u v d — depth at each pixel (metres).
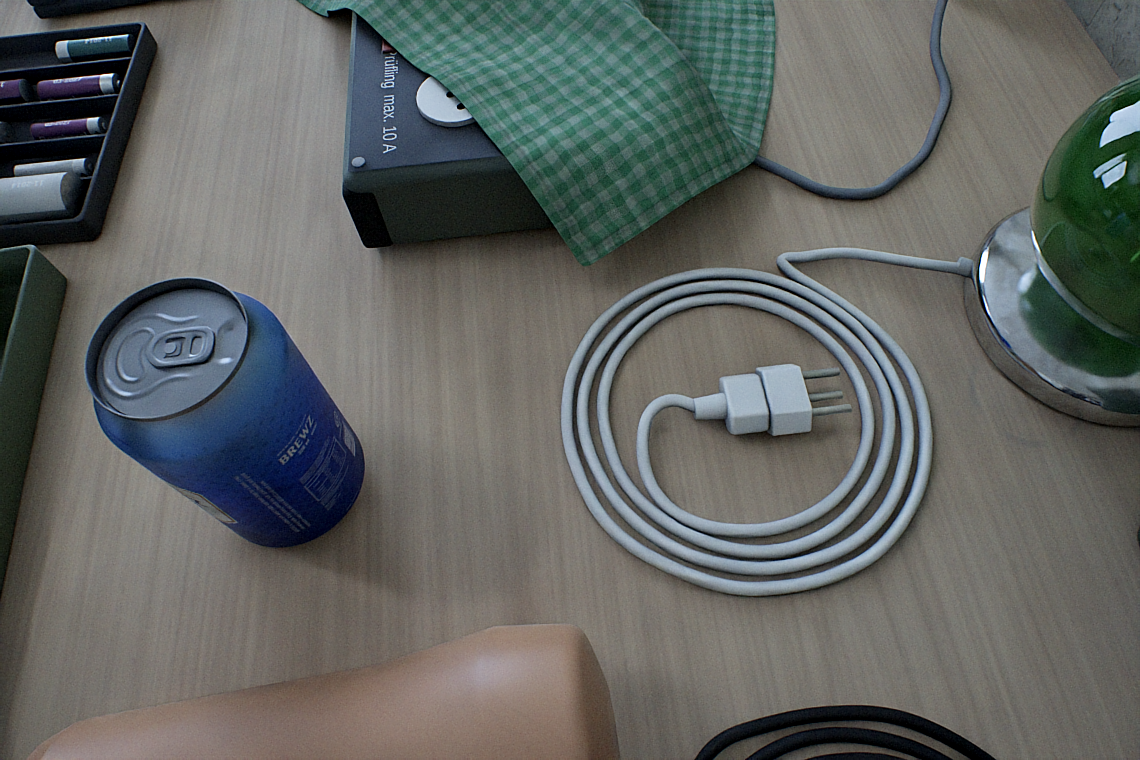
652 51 0.377
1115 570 0.311
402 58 0.393
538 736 0.213
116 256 0.411
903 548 0.319
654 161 0.359
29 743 0.293
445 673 0.232
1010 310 0.350
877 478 0.329
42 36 0.482
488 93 0.371
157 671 0.305
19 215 0.403
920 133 0.435
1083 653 0.296
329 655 0.306
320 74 0.477
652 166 0.359
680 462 0.342
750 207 0.412
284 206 0.424
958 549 0.318
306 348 0.378
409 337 0.379
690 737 0.287
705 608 0.310
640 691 0.296
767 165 0.420
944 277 0.386
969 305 0.368
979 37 0.474
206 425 0.232
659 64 0.375
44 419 0.363
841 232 0.402
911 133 0.435
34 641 0.312
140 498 0.342
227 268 0.404
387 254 0.405
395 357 0.373
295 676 0.302
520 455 0.346
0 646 0.311
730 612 0.309
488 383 0.365
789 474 0.337
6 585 0.324
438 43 0.396
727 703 0.293
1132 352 0.335
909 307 0.378
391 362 0.372
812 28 0.483
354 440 0.326
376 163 0.358
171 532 0.333
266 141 0.449
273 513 0.287
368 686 0.239
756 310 0.380
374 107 0.376
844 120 0.442
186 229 0.418
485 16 0.401
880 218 0.406
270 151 0.445
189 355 0.237
